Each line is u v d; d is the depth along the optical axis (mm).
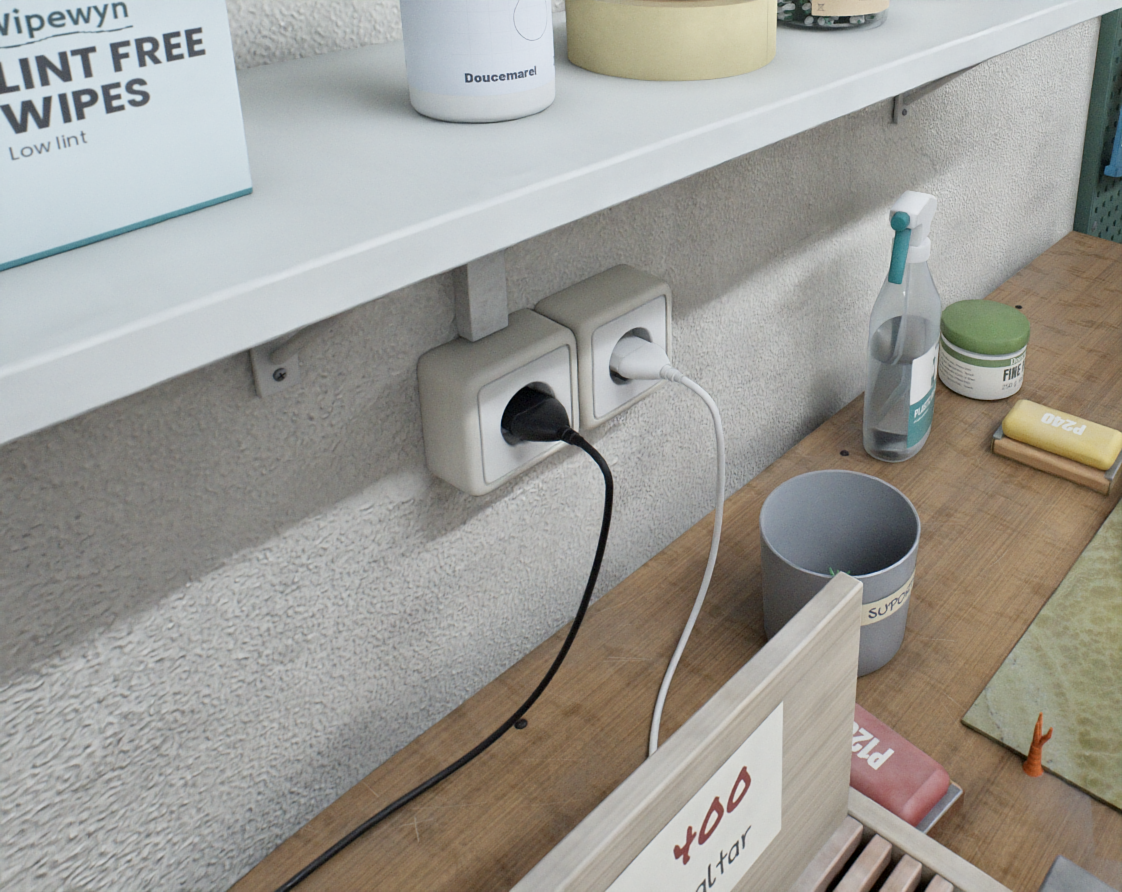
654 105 455
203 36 320
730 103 462
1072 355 1109
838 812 457
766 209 865
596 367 669
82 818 516
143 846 544
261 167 368
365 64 501
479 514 680
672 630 733
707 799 358
